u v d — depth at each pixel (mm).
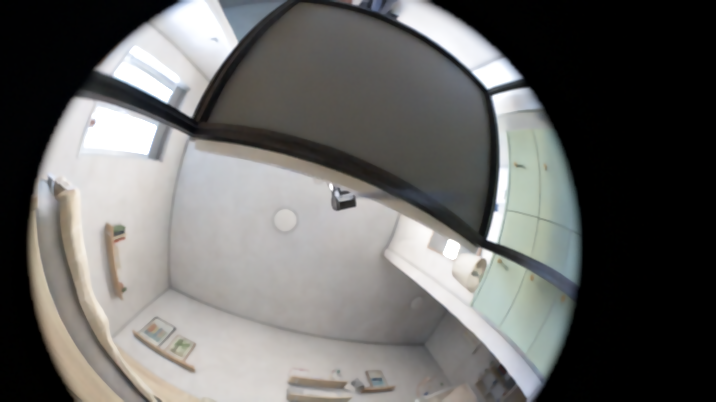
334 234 2271
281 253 2336
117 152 840
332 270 2419
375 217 2209
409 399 1560
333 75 307
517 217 317
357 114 347
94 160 494
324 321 2684
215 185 2049
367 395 1681
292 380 1698
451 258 1126
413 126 349
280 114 348
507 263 363
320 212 2187
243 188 2078
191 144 1845
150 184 1469
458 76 232
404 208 398
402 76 289
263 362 1924
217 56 865
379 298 2581
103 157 595
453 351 2118
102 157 582
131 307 1450
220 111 334
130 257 1406
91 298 169
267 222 2213
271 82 314
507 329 267
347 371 2107
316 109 345
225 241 2276
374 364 2325
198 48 621
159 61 446
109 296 1023
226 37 564
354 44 252
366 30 211
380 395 1681
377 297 2574
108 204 880
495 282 414
